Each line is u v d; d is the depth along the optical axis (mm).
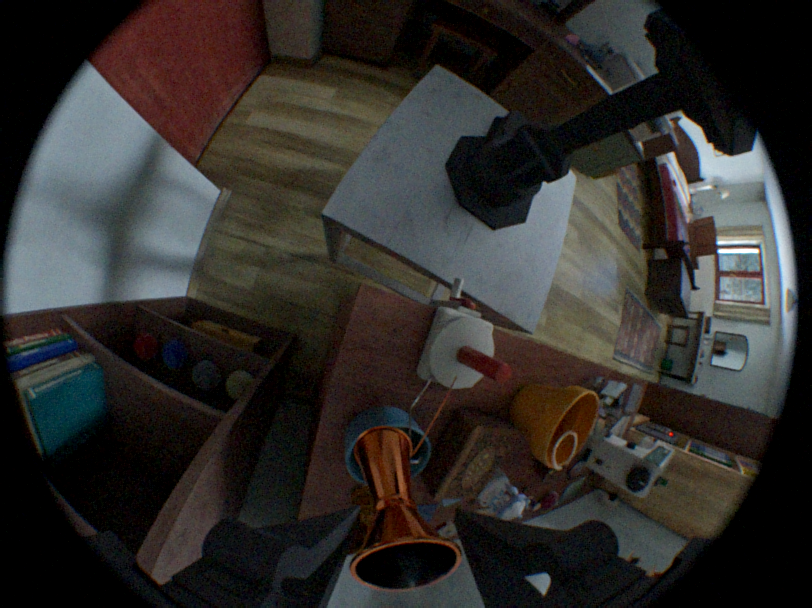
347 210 360
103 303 304
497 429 315
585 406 322
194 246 765
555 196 476
